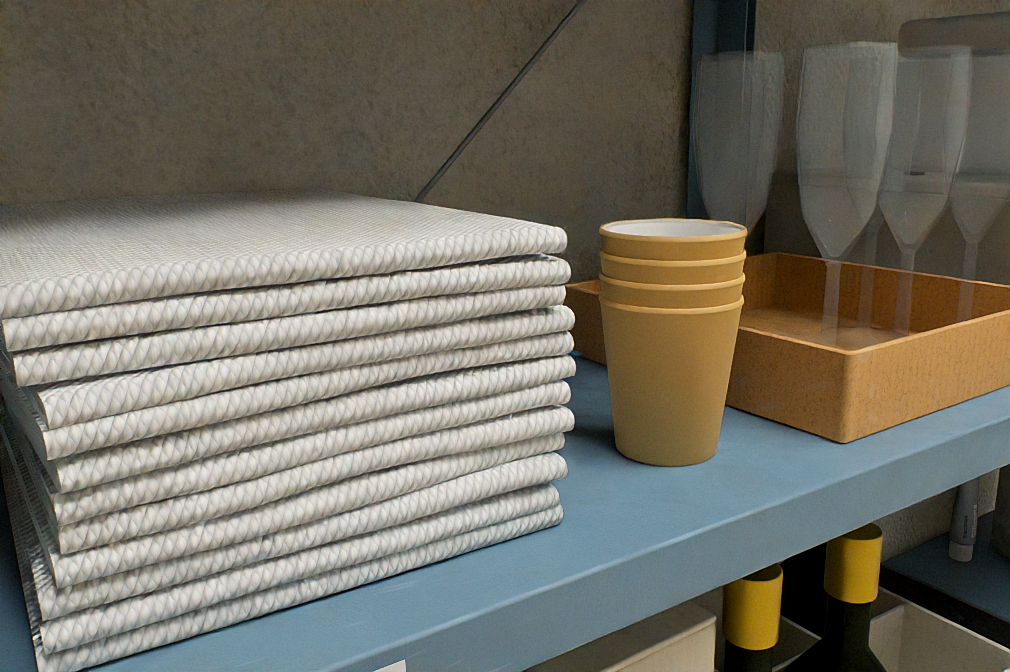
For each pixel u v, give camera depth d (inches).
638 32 32.12
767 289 30.57
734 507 15.67
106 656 11.34
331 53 26.00
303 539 12.38
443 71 28.11
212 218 16.03
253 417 11.81
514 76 29.59
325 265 11.84
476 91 28.91
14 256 11.92
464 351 13.49
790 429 19.41
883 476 17.63
